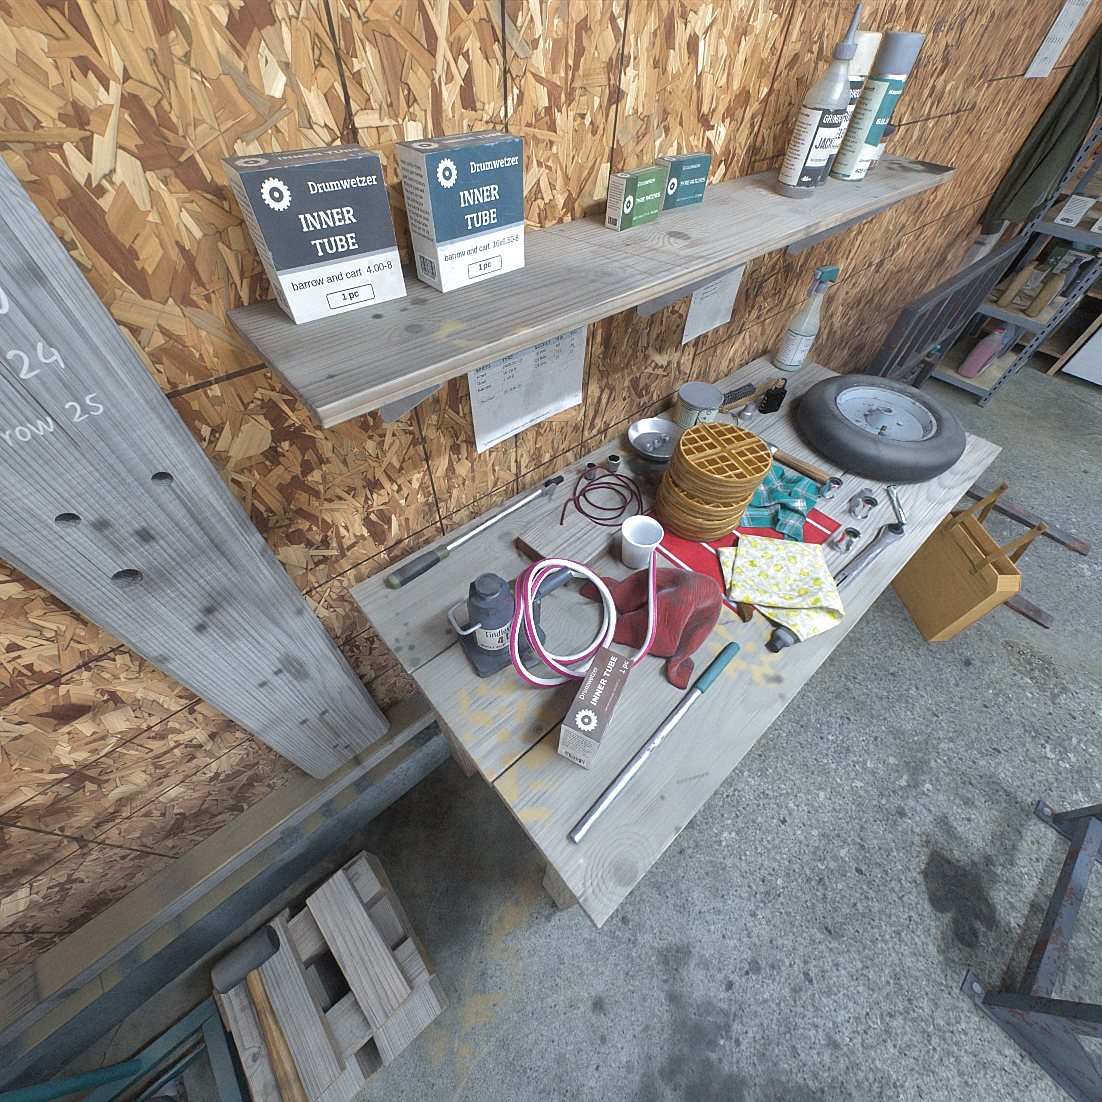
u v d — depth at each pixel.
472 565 0.932
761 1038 1.150
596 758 0.710
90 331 0.415
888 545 1.002
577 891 0.607
